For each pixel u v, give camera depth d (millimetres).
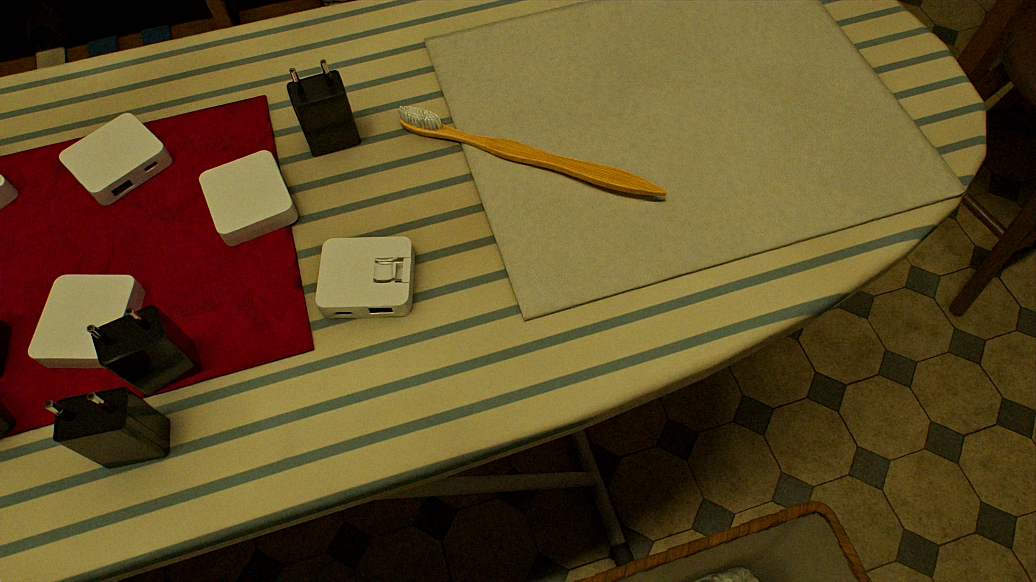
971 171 470
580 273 432
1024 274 1437
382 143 488
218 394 400
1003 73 1167
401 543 1202
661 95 503
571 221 451
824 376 1337
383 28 544
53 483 377
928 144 476
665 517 1216
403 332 417
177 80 520
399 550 1196
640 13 544
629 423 1298
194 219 457
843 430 1285
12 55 1651
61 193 469
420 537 1206
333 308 411
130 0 1738
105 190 453
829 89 503
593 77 512
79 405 347
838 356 1356
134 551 360
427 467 380
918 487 1233
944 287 1425
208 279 435
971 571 1166
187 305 426
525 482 1087
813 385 1328
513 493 1239
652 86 507
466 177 472
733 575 1023
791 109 494
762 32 532
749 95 501
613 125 490
